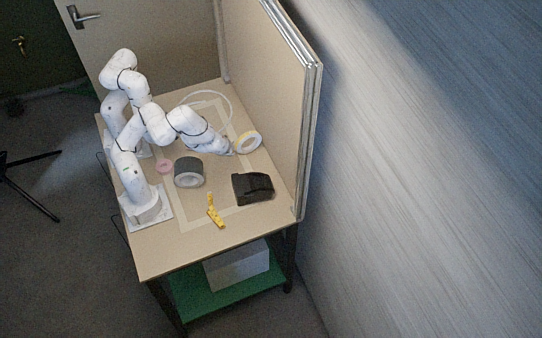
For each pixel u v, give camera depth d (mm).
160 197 1798
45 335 2336
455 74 766
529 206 699
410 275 1184
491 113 714
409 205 1069
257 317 2408
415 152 968
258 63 1621
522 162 684
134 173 1538
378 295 1460
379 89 1031
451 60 765
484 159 764
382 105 1041
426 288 1120
